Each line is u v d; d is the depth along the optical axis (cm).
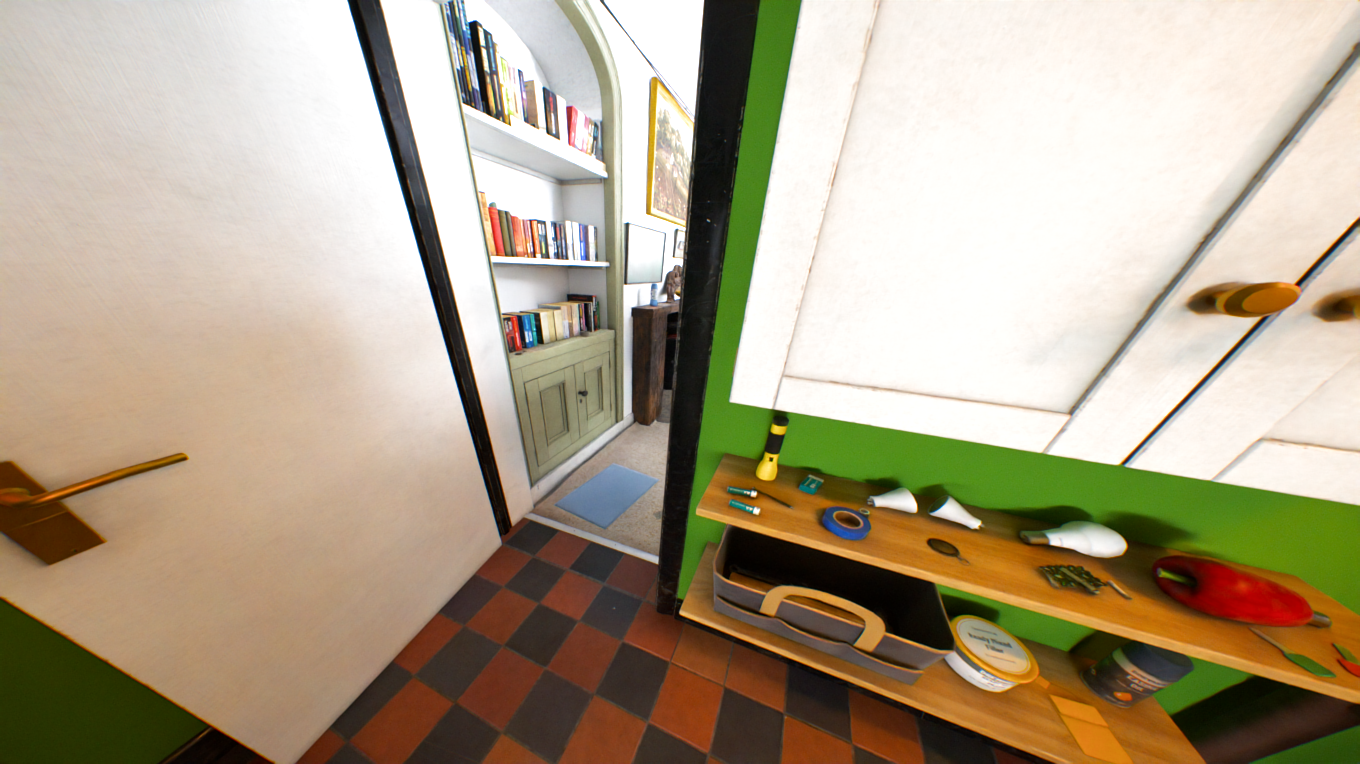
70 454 42.0
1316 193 21.7
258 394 57.5
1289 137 21.5
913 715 86.3
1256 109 21.6
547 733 80.7
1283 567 46.6
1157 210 24.9
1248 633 38.4
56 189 38.2
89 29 38.4
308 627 71.8
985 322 31.5
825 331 37.0
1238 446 28.4
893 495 56.0
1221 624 39.3
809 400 40.4
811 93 28.4
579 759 76.6
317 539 70.3
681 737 80.8
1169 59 22.0
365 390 74.0
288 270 58.3
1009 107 25.3
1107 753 50.4
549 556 129.8
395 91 70.9
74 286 40.3
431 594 103.2
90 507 44.0
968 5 23.9
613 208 158.9
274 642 66.4
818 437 63.5
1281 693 50.8
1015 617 65.2
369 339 72.9
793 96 28.9
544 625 104.9
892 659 55.9
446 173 85.1
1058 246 27.6
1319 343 24.4
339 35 59.1
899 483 61.7
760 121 45.9
